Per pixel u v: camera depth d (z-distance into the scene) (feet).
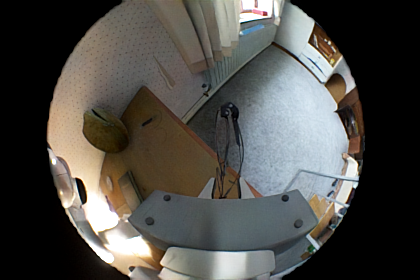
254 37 1.860
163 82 1.746
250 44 2.088
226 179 0.897
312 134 2.503
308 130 2.583
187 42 1.029
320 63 1.411
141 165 1.123
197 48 1.187
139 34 0.621
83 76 0.331
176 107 2.684
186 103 2.909
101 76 0.639
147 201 0.182
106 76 0.719
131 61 0.907
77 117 0.533
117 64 0.747
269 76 3.239
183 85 2.256
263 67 3.347
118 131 1.039
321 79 2.074
